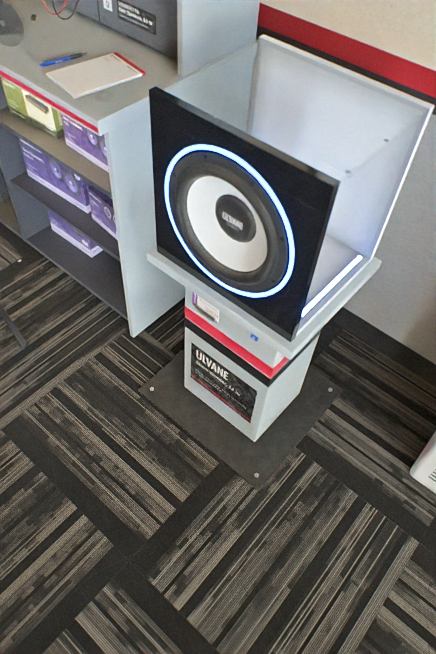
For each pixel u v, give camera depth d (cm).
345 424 178.0
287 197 90.5
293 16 142.8
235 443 170.8
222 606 141.5
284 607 142.1
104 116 124.5
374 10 127.9
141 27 141.6
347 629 139.7
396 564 150.6
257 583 145.5
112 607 139.9
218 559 148.9
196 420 175.3
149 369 187.6
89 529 152.1
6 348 189.9
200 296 125.8
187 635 136.8
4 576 143.2
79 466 163.8
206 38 137.3
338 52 140.3
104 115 124.8
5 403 176.0
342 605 143.2
